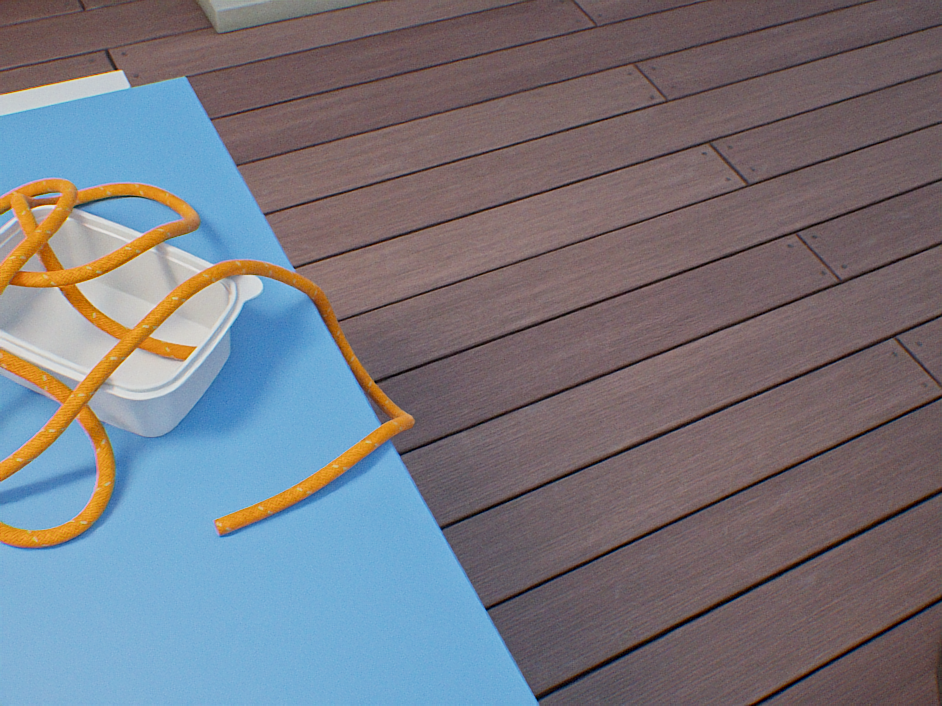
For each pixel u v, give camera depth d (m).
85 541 0.677
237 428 0.742
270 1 2.149
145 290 0.793
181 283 0.767
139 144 0.910
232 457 0.727
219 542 0.686
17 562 0.663
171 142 0.916
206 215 0.867
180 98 0.953
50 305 0.791
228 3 2.120
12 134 0.901
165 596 0.660
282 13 2.184
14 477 0.699
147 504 0.698
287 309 0.814
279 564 0.681
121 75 0.969
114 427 0.732
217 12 2.108
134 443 0.726
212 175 0.897
